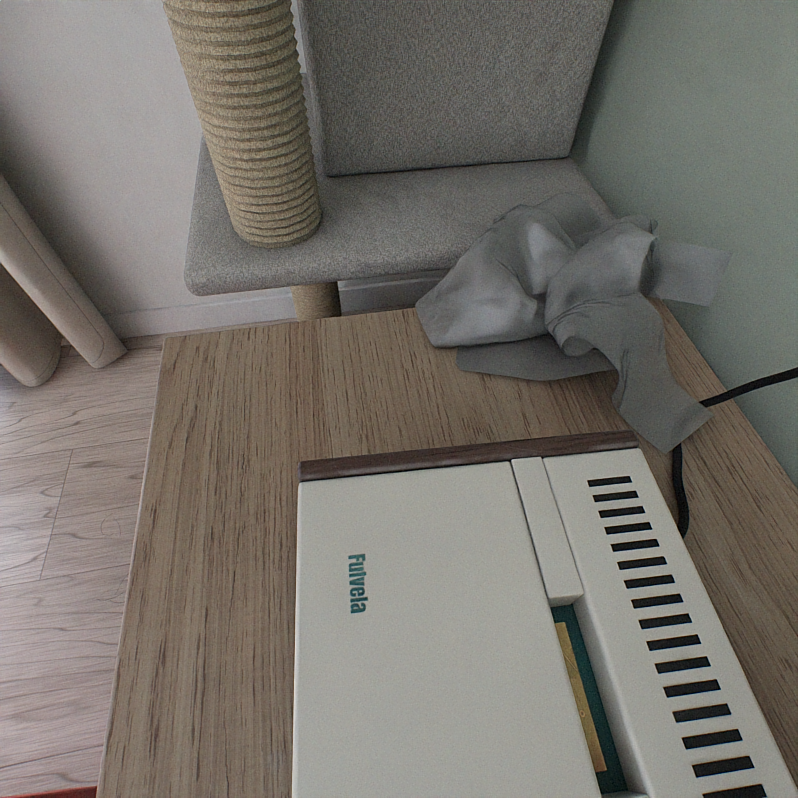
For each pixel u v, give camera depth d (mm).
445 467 273
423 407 363
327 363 387
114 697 250
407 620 224
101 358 986
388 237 470
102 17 650
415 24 429
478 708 205
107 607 754
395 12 419
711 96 395
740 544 307
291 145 392
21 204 744
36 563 790
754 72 355
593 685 231
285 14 333
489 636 221
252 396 366
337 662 213
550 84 493
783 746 245
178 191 857
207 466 330
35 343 945
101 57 684
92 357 973
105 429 944
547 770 193
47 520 833
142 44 681
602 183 564
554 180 539
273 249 455
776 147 346
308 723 200
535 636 222
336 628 221
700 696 209
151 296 1023
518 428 354
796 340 352
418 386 375
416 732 199
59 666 705
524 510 259
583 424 358
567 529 252
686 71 417
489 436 350
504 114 508
